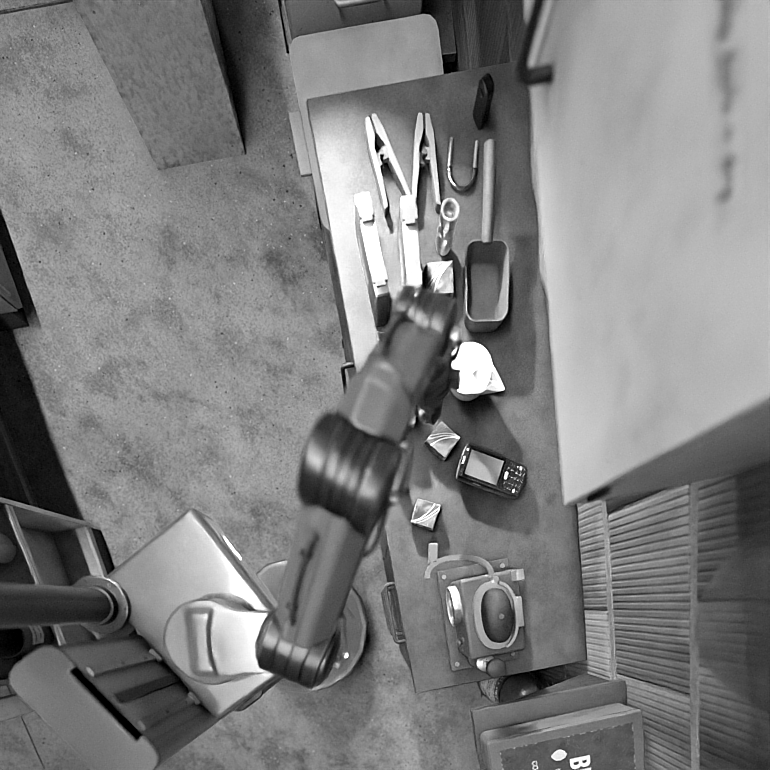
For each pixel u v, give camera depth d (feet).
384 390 1.277
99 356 5.140
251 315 5.123
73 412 5.270
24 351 5.085
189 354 5.187
